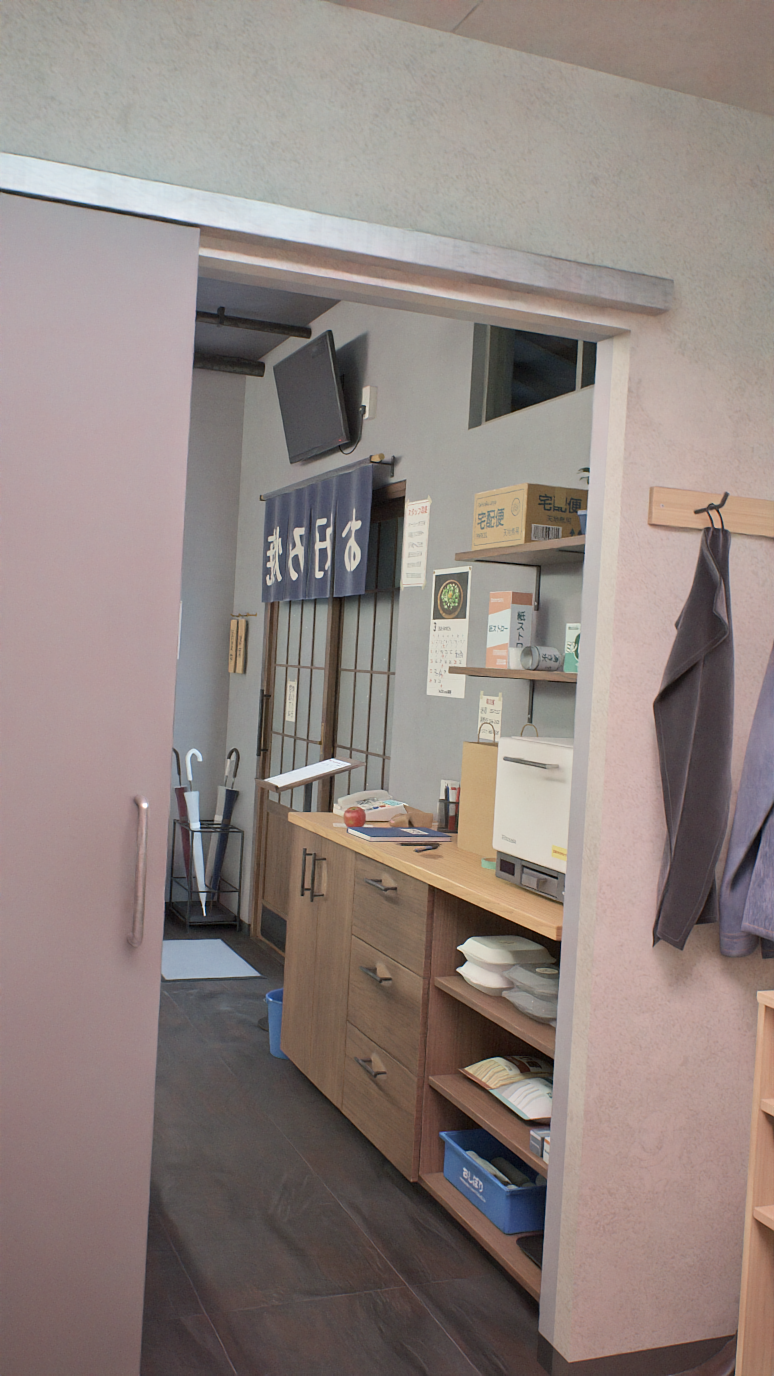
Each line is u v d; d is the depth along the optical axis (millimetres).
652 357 2418
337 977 3811
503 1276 2902
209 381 6679
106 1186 2060
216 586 6739
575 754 2520
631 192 2387
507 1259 2813
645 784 2453
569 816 2531
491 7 2144
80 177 1968
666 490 2423
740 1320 2198
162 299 2032
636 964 2463
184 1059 4323
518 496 3352
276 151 2136
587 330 2424
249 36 2111
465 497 4161
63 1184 2034
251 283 2242
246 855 6345
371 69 2191
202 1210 3160
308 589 5405
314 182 2162
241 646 6486
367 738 5111
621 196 2379
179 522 2057
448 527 4275
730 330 2480
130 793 2047
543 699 3622
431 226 2243
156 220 2032
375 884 3445
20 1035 2000
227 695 6786
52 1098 2022
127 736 2041
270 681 6213
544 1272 2544
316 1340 2587
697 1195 2538
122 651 2033
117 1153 2064
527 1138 2854
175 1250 2941
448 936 3255
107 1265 2066
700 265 2449
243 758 6472
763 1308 2202
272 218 2081
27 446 1966
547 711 3598
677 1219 2523
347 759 4851
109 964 2046
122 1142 2066
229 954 5834
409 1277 2875
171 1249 2945
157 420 2038
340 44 2169
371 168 2198
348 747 5306
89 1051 2040
